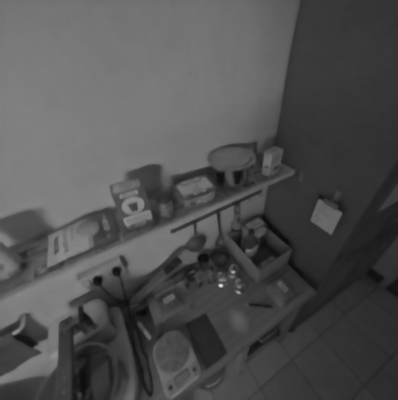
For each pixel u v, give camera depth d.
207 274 1.192
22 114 0.517
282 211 1.152
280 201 1.136
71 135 0.588
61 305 0.915
